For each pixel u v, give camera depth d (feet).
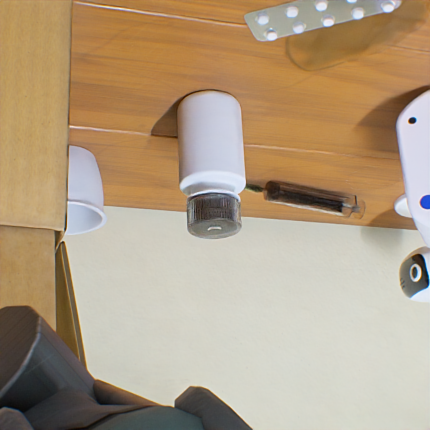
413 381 3.022
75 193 2.407
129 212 2.963
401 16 1.981
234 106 2.247
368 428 2.903
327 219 3.090
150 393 2.736
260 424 2.800
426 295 2.801
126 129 2.420
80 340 1.382
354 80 2.232
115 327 2.788
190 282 2.926
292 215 3.043
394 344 3.058
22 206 1.426
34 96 1.514
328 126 2.454
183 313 2.875
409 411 2.972
